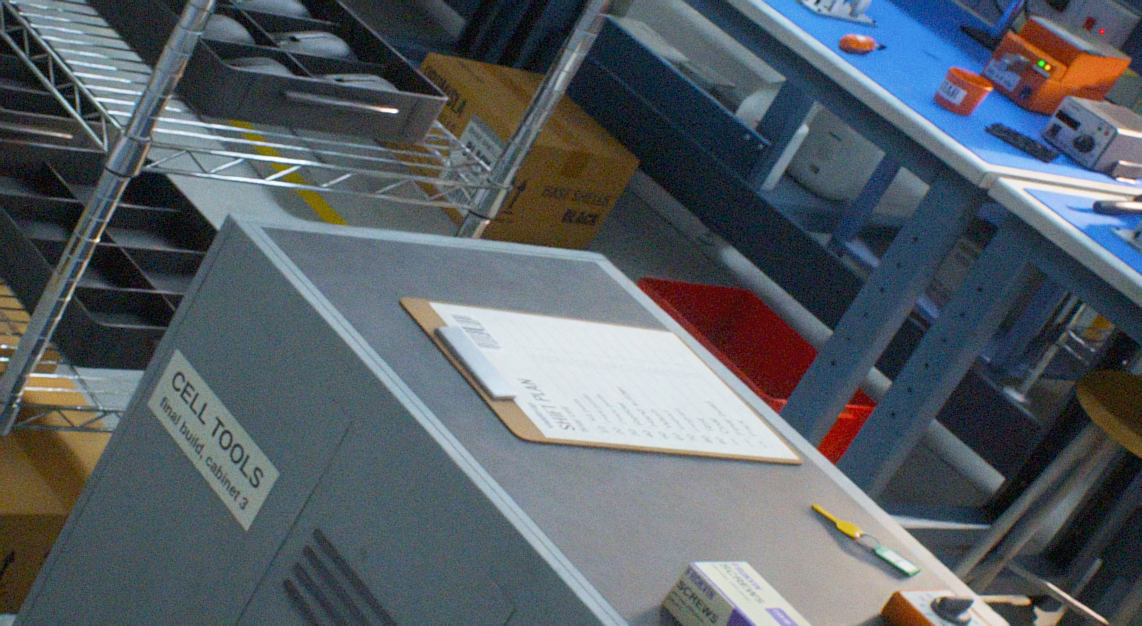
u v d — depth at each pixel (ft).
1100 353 13.540
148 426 7.177
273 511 6.665
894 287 11.925
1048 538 14.998
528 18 17.622
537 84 16.608
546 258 7.667
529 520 5.991
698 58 22.027
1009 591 13.332
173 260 9.040
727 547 6.297
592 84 17.092
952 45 13.596
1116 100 16.530
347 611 6.386
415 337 6.712
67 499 8.752
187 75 7.826
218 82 7.710
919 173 11.893
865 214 17.246
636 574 5.956
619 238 16.825
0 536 8.562
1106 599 13.672
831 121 17.953
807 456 7.058
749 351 14.953
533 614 5.851
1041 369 15.761
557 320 7.209
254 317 6.833
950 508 13.764
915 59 12.909
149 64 8.023
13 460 8.847
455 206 8.234
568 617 5.759
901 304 11.917
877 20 13.406
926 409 11.732
